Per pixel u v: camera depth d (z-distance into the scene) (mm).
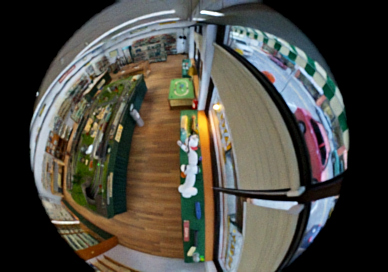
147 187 2097
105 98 2247
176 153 2456
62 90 1432
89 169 1411
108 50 3648
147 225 1681
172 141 2588
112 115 2008
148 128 2758
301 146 213
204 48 1024
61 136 2077
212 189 1587
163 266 842
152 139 2613
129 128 2446
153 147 2518
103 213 1078
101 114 1938
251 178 526
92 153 1569
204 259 922
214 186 1591
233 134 811
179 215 1842
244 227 455
